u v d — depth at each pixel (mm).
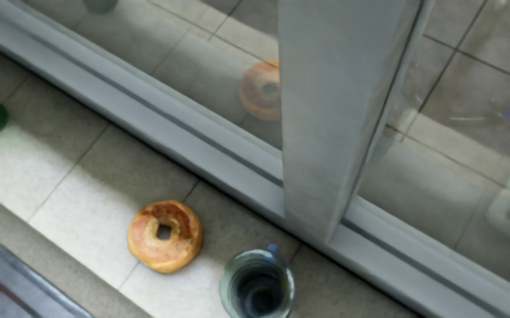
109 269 578
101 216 605
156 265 549
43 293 772
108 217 604
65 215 608
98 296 767
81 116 663
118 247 588
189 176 618
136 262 579
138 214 574
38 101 677
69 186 623
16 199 621
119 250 586
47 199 618
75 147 645
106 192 617
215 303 555
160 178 619
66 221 605
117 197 613
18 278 784
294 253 571
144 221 570
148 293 564
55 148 646
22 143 652
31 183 628
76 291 772
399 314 537
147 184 617
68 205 613
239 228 587
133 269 576
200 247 581
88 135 650
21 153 646
